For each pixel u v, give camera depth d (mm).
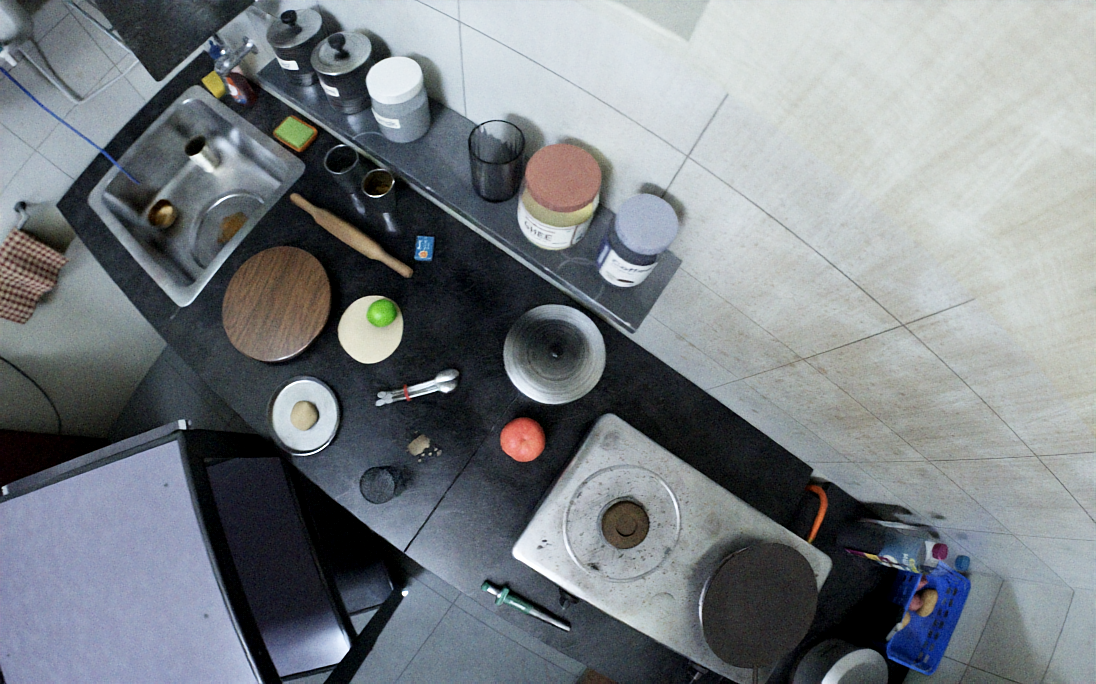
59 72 662
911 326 449
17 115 617
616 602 773
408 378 903
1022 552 667
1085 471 402
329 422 854
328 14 576
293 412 825
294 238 931
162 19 428
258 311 848
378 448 861
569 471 820
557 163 502
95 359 1226
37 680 429
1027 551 651
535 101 520
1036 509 535
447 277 965
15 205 717
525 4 396
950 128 262
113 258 842
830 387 663
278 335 844
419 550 826
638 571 793
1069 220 241
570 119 515
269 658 582
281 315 854
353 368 889
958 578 888
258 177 1136
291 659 854
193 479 599
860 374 585
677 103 407
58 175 805
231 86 904
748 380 822
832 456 872
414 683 1429
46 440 1048
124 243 854
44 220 824
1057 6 154
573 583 772
